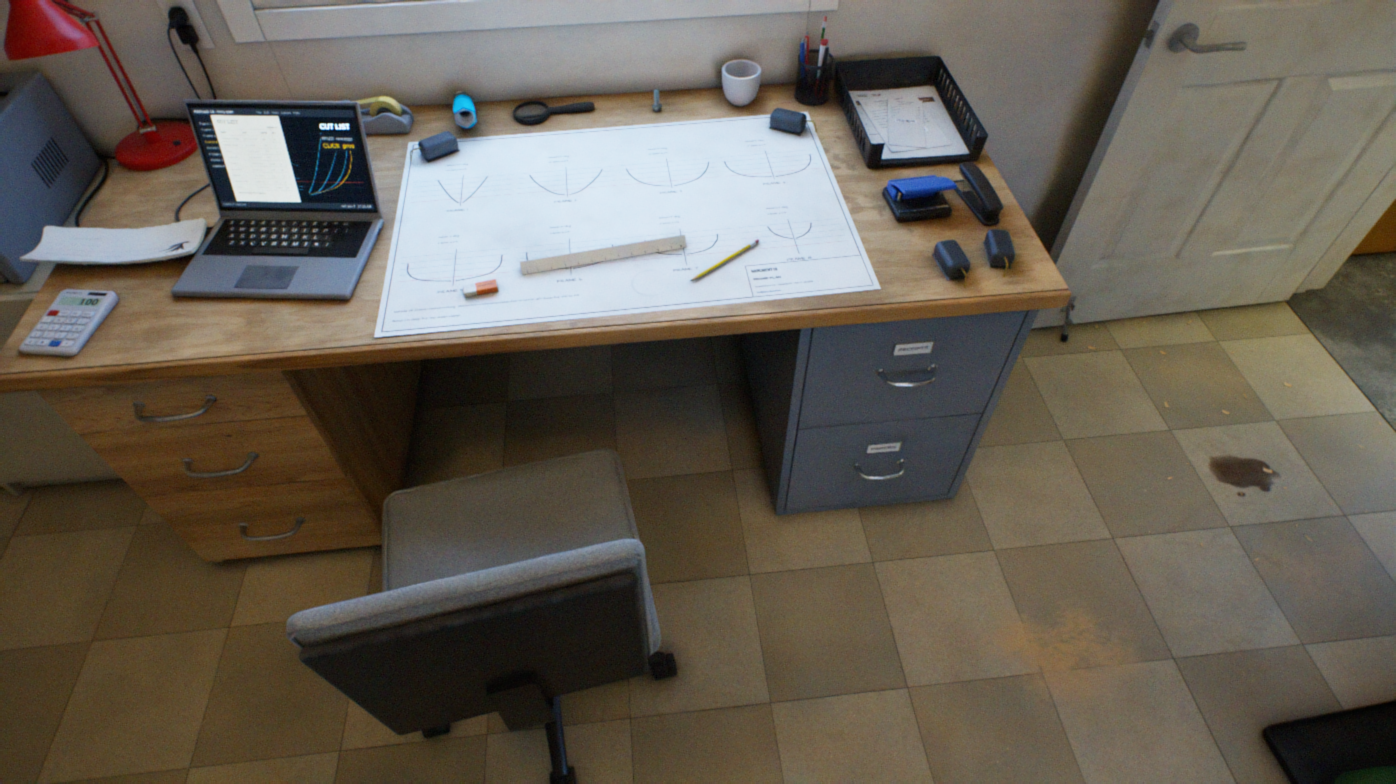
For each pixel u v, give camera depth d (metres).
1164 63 1.795
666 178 1.697
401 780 1.637
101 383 1.373
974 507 2.046
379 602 0.934
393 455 2.044
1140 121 1.907
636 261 1.526
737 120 1.840
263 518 1.803
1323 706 1.721
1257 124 1.966
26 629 1.852
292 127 1.500
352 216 1.590
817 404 1.698
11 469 1.977
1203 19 1.725
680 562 1.951
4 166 1.572
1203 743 1.673
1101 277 2.308
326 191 1.563
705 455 2.157
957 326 1.555
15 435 1.885
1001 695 1.739
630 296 1.463
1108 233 2.179
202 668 1.790
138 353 1.379
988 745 1.673
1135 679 1.760
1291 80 1.880
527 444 2.184
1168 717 1.708
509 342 1.402
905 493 2.018
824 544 1.980
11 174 1.588
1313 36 1.797
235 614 1.872
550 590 0.982
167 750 1.678
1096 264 2.274
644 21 1.801
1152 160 2.011
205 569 1.948
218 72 1.788
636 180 1.694
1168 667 1.777
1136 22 1.929
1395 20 1.796
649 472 2.122
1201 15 1.717
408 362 2.244
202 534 1.826
